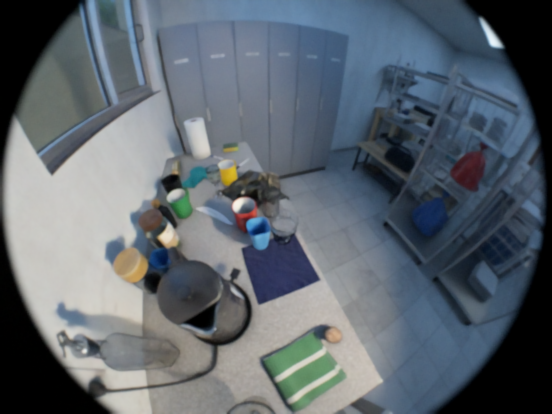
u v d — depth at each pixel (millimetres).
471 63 1832
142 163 627
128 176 494
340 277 1285
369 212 1832
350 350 300
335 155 2823
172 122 1268
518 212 526
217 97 1328
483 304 712
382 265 1332
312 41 1226
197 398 210
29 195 121
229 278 456
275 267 485
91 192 292
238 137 1662
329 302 402
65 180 210
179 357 278
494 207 1143
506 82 1290
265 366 281
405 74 2029
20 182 104
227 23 938
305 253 521
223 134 1581
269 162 2024
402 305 1033
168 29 811
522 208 483
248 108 1499
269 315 381
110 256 312
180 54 977
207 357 290
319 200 1986
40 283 107
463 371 477
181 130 1391
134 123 576
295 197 2022
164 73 1089
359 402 314
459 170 946
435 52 2005
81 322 154
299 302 406
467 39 1320
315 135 1982
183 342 309
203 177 810
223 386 241
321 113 1803
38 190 140
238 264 491
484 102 1930
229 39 1033
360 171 2471
